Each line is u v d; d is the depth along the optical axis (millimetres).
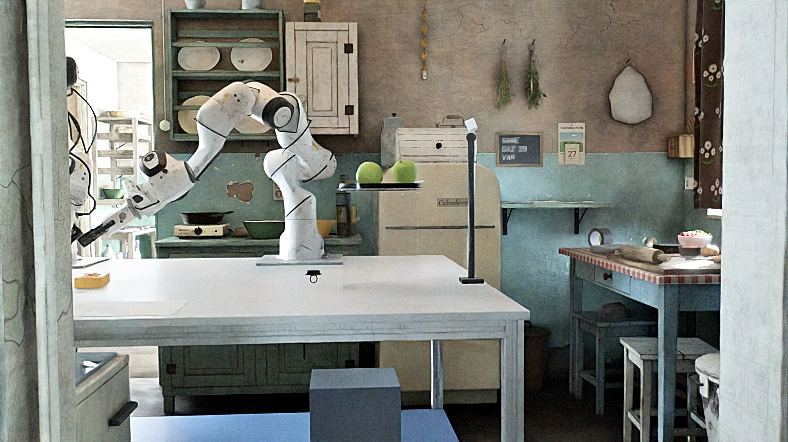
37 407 868
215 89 3998
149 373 4380
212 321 1547
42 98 811
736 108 997
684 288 2761
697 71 3941
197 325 1545
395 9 4043
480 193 3445
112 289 1973
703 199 3799
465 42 4078
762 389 941
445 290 1916
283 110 2340
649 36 4147
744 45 976
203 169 2327
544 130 4132
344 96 3826
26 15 848
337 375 2398
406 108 4074
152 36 3999
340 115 3830
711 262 2956
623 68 4146
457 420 3470
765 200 931
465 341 3475
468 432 3300
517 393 1616
